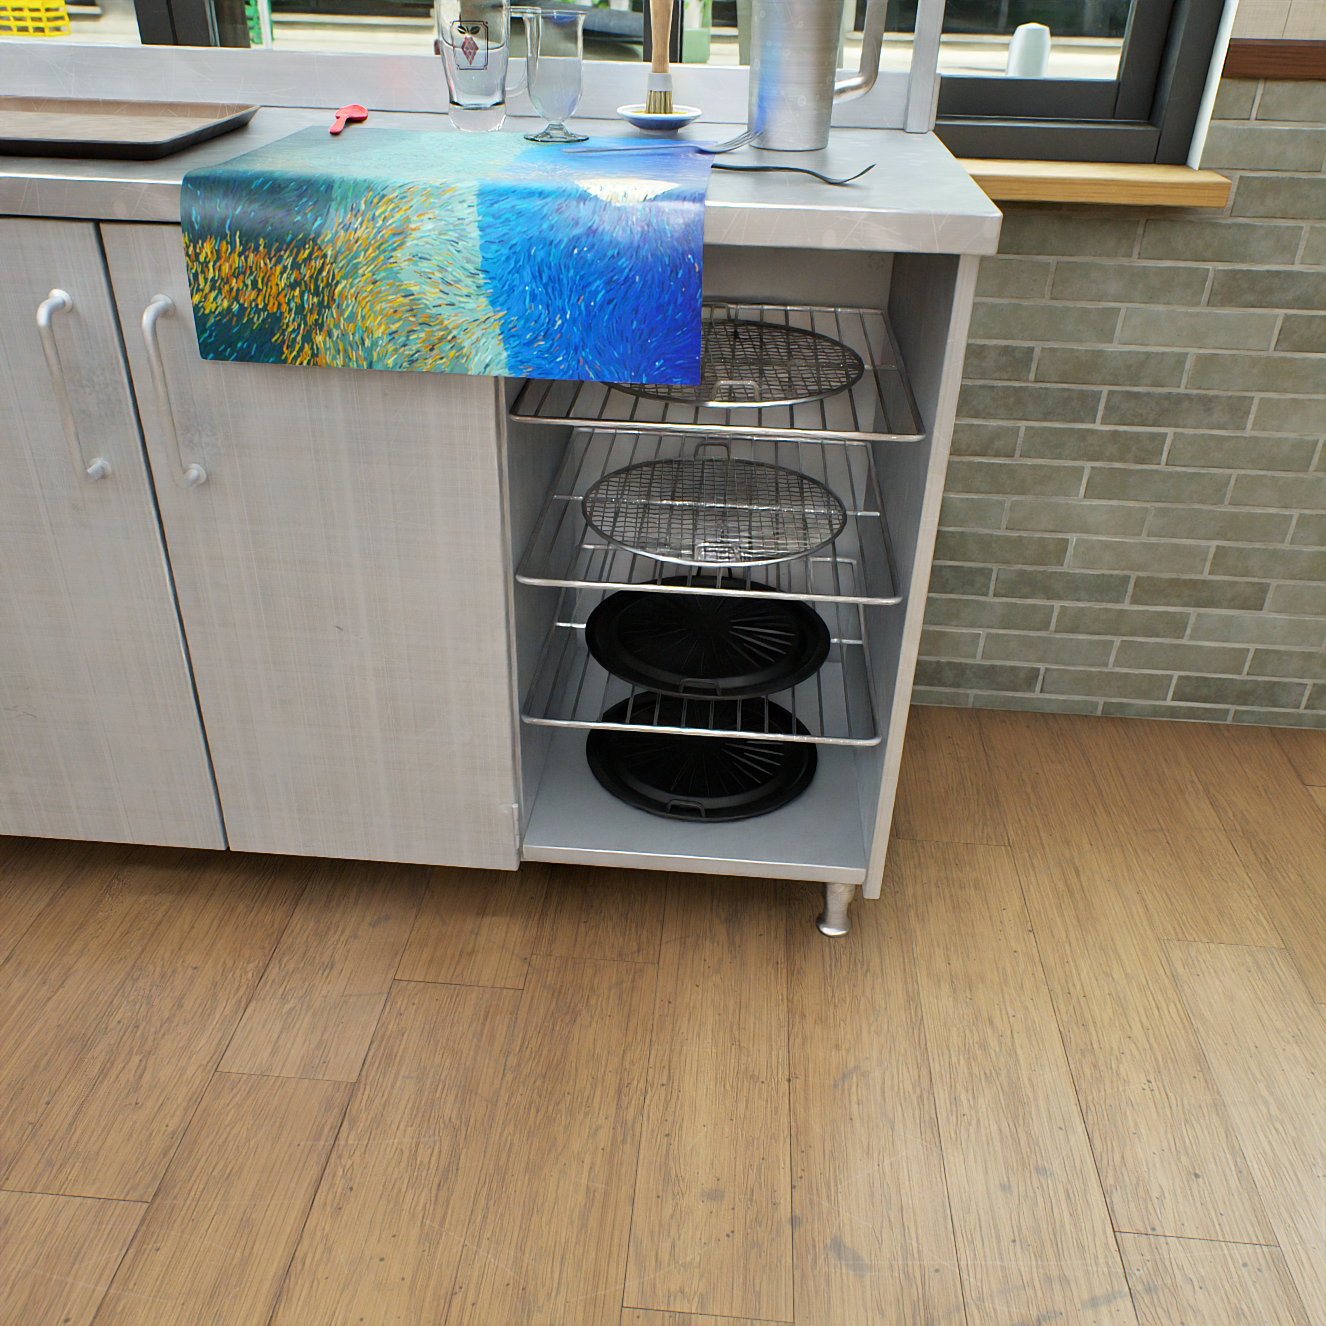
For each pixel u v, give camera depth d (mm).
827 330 1504
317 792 1353
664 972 1401
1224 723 1884
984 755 1792
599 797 1455
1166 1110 1251
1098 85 1534
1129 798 1709
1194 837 1637
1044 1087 1273
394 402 1108
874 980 1398
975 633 1835
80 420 1142
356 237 1001
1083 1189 1170
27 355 1113
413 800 1348
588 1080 1267
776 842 1390
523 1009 1348
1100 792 1720
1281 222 1506
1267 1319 1064
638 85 1379
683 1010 1352
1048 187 1435
